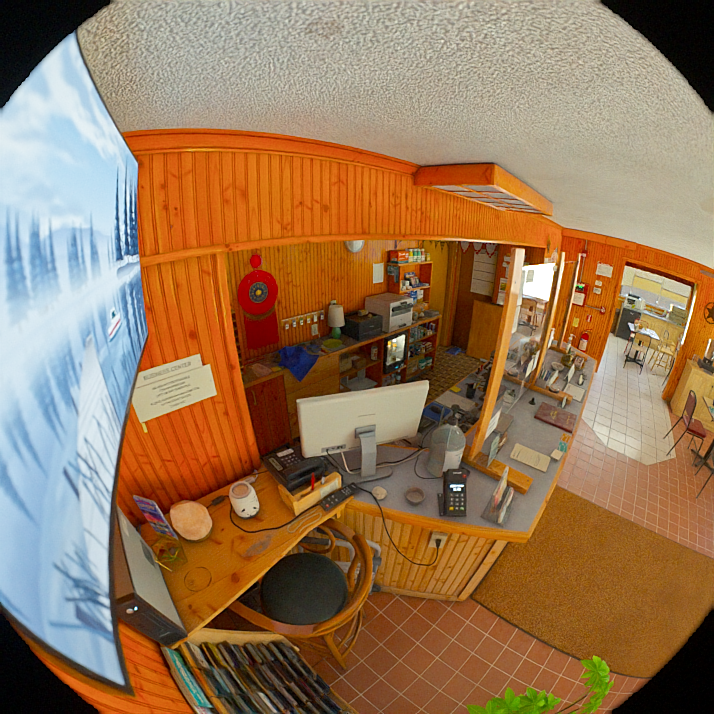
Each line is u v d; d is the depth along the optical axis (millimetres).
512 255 896
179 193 720
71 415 200
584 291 4162
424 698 936
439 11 211
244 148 787
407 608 1501
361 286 3493
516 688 870
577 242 4058
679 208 744
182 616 629
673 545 1337
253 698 542
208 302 930
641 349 4333
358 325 3120
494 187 1154
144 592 499
